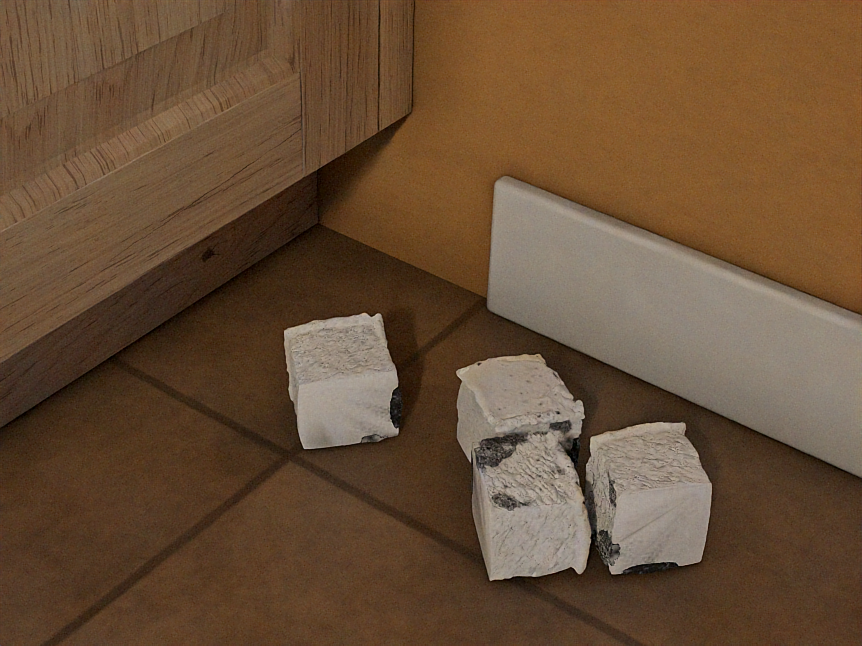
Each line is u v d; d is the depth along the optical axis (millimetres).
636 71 707
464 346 805
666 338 758
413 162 826
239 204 709
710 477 725
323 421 722
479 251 827
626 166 737
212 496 705
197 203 684
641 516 651
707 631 646
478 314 829
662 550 665
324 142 747
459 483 717
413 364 791
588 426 754
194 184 677
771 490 719
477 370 716
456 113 789
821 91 653
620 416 761
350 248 878
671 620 650
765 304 710
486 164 794
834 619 653
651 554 666
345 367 714
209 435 740
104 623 640
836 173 667
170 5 621
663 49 692
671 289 741
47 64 578
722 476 726
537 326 810
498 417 688
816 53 646
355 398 717
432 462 729
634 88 712
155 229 666
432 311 830
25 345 626
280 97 704
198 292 826
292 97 711
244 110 686
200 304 829
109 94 617
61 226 617
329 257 870
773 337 717
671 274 737
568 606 655
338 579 664
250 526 690
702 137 702
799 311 700
